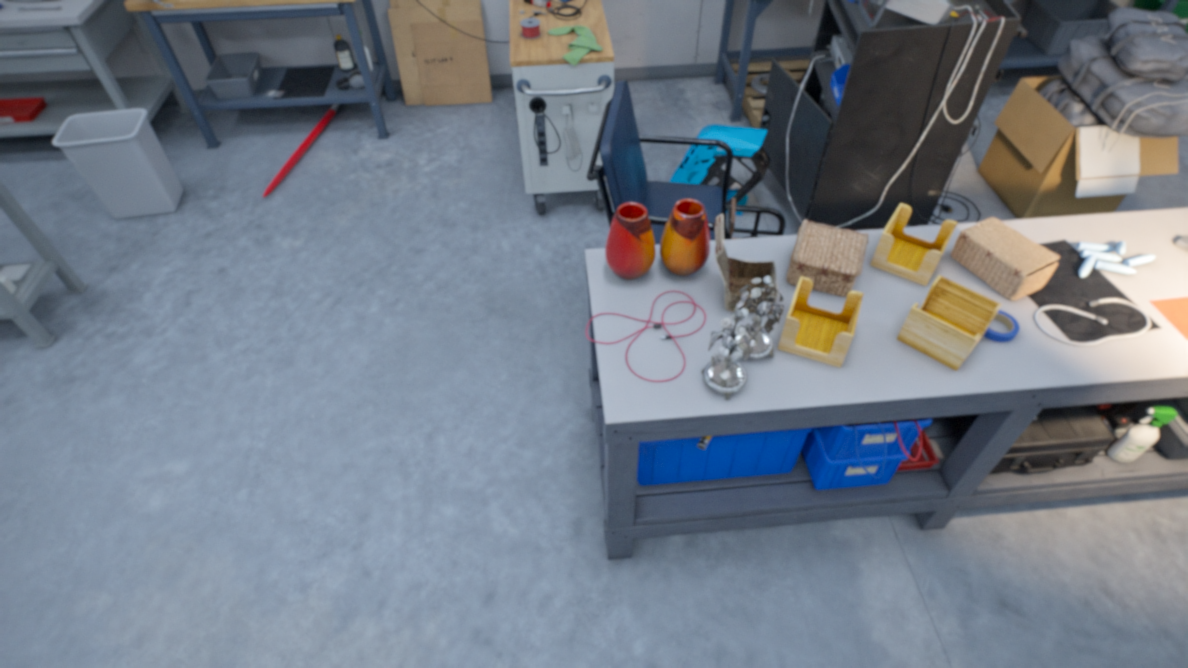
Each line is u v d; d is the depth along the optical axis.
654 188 3.084
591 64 3.152
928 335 1.875
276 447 2.763
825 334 1.967
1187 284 2.104
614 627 2.270
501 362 3.058
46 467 2.710
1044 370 1.878
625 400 1.821
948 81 2.873
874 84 2.897
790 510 2.269
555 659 2.203
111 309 3.308
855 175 3.239
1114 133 3.275
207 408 2.899
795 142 3.407
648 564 2.416
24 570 2.424
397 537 2.494
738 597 2.334
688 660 2.198
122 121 3.642
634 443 1.868
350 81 4.181
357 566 2.421
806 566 2.406
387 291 3.377
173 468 2.701
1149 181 3.941
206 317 3.266
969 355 1.917
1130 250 2.214
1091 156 3.277
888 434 2.041
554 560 2.429
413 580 2.384
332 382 2.989
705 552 2.444
